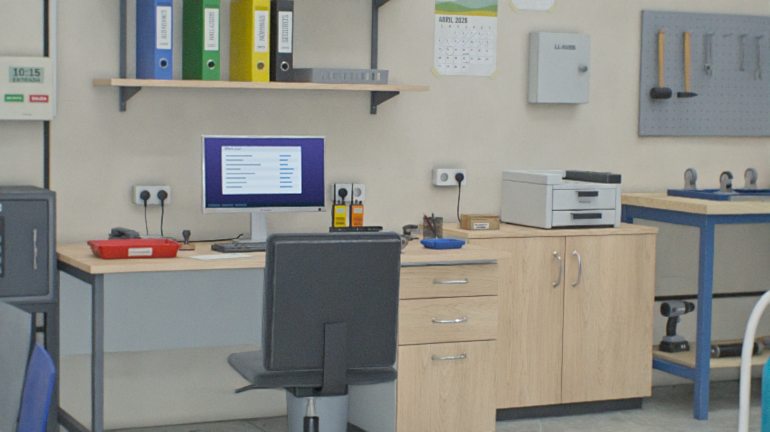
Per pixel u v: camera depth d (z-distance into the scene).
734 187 7.150
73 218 5.814
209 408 6.113
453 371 5.722
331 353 4.677
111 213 5.876
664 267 7.015
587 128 6.775
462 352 5.732
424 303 5.645
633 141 6.885
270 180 5.863
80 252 5.457
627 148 6.874
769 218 6.397
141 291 5.818
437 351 5.685
